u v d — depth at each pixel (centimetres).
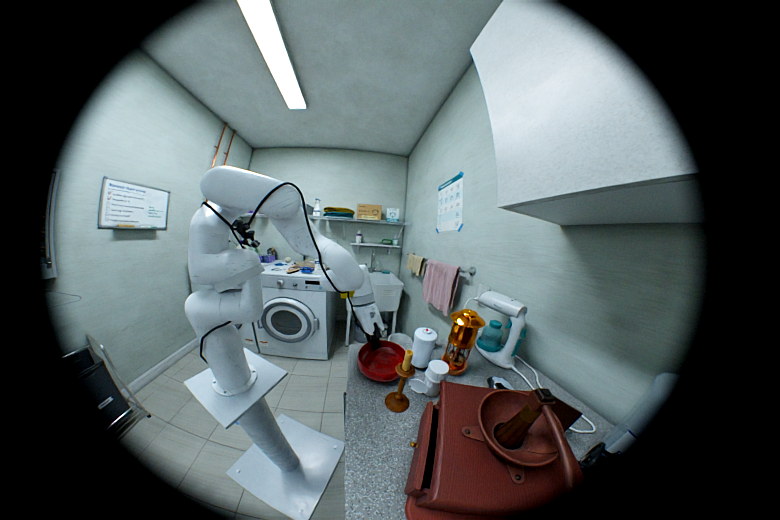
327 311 124.1
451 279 77.1
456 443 10.2
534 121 16.5
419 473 8.3
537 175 18.8
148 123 37.1
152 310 61.4
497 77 19.9
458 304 80.0
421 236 141.4
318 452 42.7
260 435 25.0
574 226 28.3
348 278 34.1
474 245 72.3
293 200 26.7
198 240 21.8
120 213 39.1
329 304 133.9
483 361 38.6
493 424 11.6
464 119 72.6
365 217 167.0
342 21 32.1
